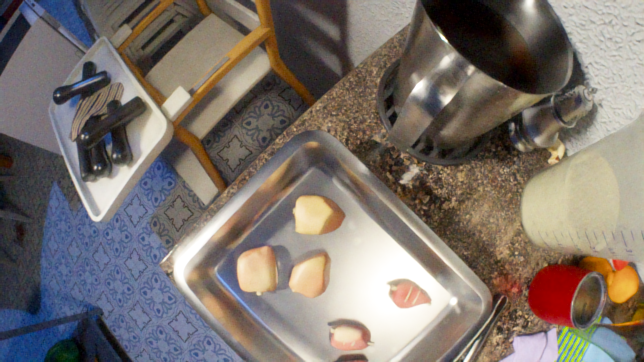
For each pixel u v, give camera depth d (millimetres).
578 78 272
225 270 361
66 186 1269
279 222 372
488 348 329
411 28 237
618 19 164
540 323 331
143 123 504
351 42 708
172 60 737
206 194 922
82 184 477
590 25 203
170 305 1142
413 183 381
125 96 519
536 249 356
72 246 1196
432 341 314
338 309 349
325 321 346
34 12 581
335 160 336
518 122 358
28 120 747
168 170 1271
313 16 733
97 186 481
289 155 324
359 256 362
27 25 590
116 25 696
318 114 402
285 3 780
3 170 1316
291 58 1159
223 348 1102
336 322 345
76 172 482
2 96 567
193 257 306
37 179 1286
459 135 301
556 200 278
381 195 313
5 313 1069
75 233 1211
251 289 326
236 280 358
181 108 506
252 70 718
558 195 275
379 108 383
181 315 1133
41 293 1125
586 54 236
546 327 328
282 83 1340
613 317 316
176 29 944
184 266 301
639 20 141
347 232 368
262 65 720
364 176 318
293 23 862
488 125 258
